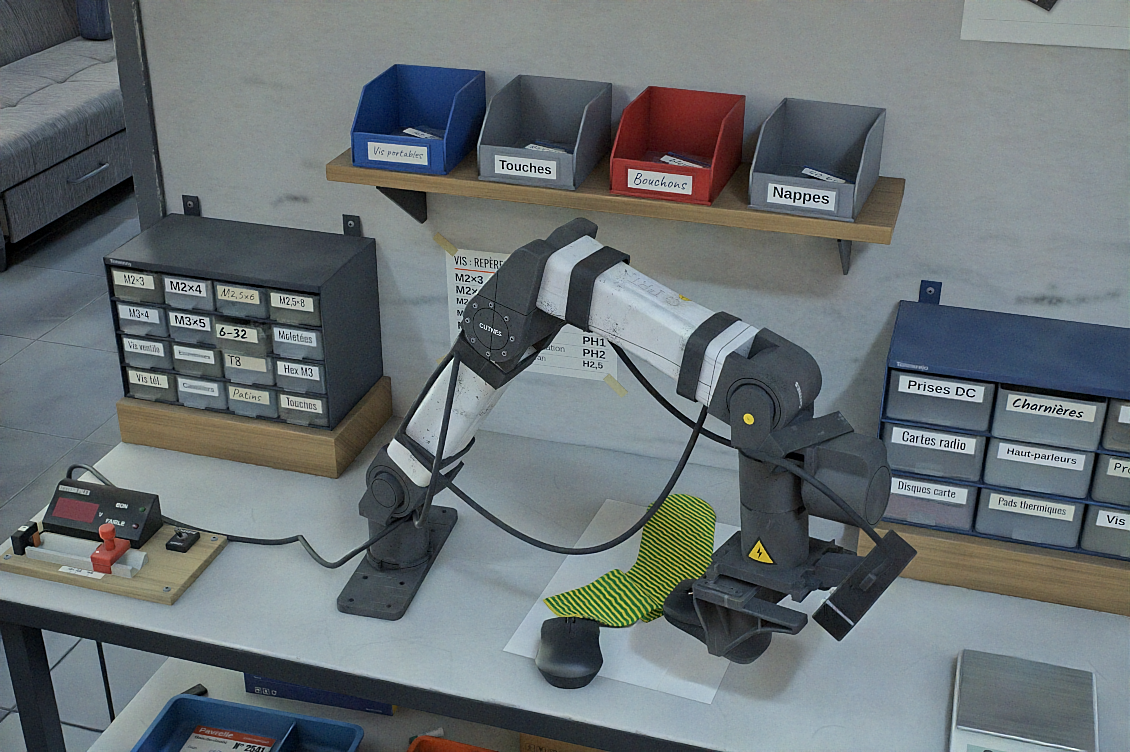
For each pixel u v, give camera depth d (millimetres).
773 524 1167
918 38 1404
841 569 1162
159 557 1491
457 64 1560
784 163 1491
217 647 1386
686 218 1399
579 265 1181
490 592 1461
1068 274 1464
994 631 1409
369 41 1579
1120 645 1391
